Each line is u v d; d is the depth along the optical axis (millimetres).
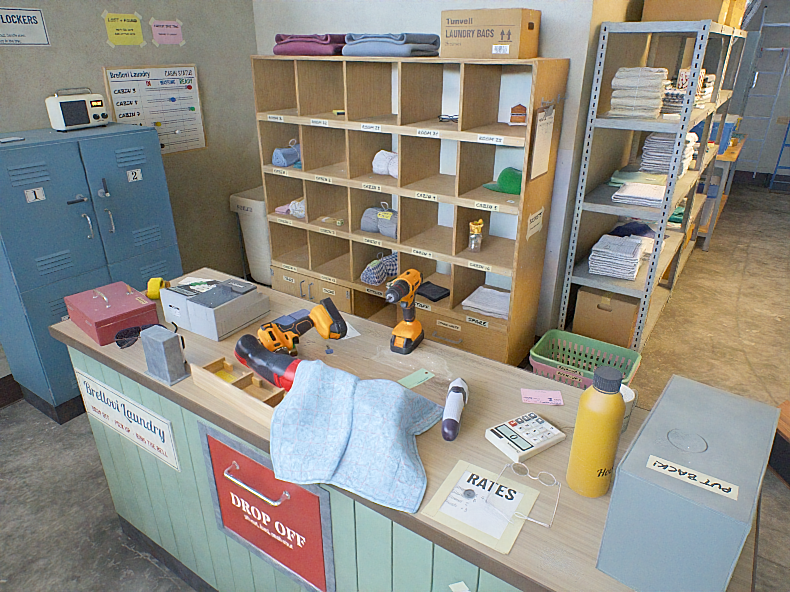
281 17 3416
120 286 1773
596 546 955
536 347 2846
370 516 1131
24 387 2797
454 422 1185
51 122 2516
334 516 1208
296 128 3509
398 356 1536
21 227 2287
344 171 3189
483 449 1183
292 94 3410
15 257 2295
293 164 3342
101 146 2484
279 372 1315
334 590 1318
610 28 2540
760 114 7072
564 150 2723
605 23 2542
